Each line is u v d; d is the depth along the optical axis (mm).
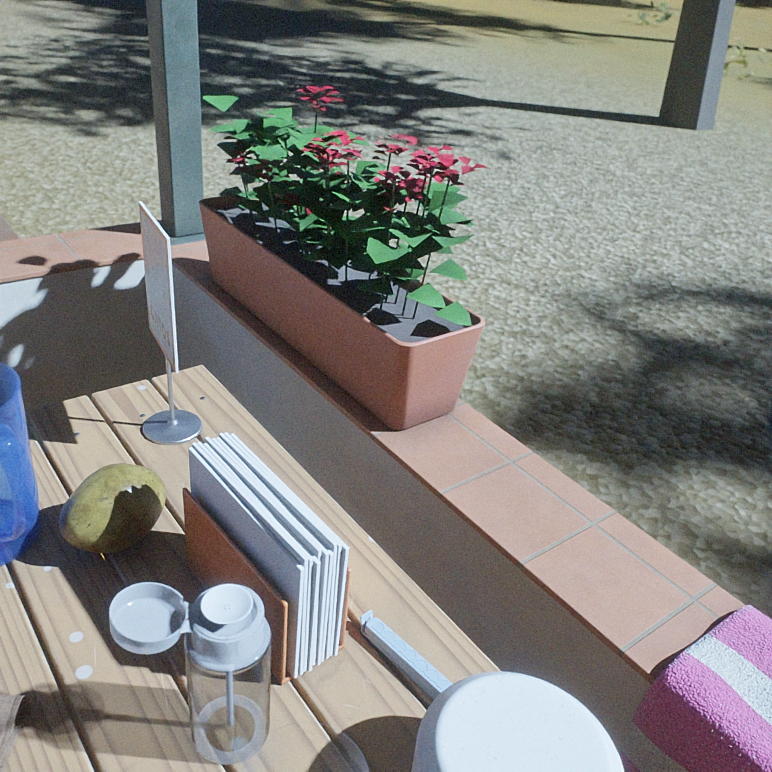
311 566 506
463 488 939
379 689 565
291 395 1201
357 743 527
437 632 615
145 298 1523
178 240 1538
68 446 780
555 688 493
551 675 852
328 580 526
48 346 1449
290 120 1204
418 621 623
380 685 568
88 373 1529
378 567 671
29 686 543
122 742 513
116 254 1455
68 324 1451
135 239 1525
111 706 535
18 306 1376
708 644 753
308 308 1103
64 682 549
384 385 998
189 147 1471
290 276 1114
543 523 896
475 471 971
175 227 1536
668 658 742
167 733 522
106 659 568
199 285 1378
